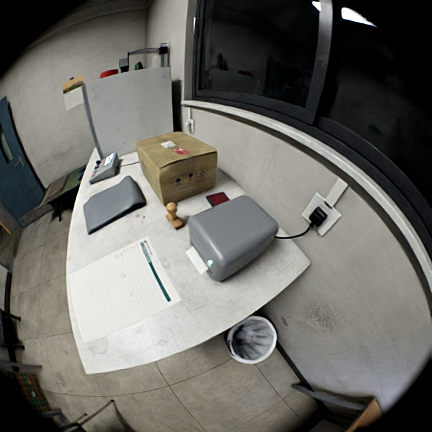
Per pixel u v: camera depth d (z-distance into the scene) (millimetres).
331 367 292
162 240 398
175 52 465
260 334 695
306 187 317
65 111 848
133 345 219
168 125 767
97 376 458
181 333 252
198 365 677
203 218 284
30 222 1233
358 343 199
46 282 822
